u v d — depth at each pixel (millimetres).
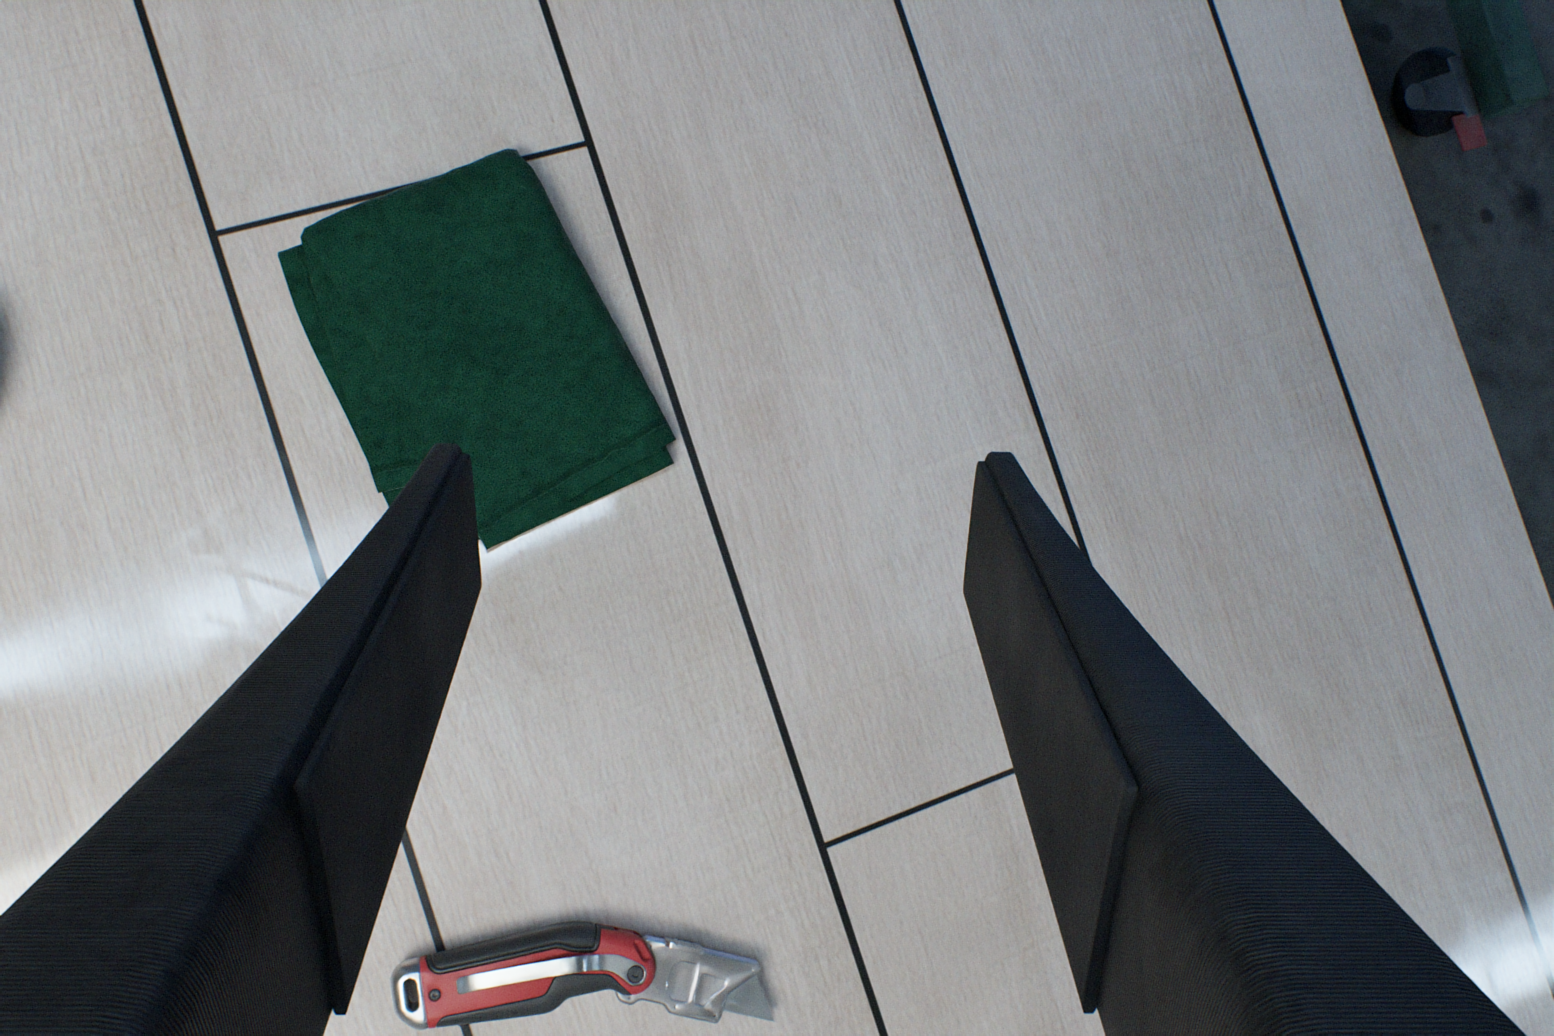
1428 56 1505
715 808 594
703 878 589
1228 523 666
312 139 586
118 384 557
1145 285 670
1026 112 666
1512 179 1606
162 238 567
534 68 612
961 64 660
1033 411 649
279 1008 93
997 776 625
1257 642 663
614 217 612
